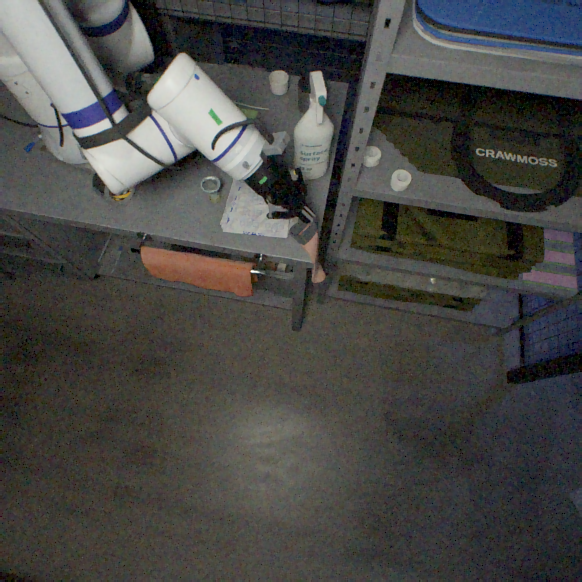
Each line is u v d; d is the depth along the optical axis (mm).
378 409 1554
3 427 1522
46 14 469
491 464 1481
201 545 1378
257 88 1119
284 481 1456
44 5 463
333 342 1655
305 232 768
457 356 1635
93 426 1525
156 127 648
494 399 1570
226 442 1505
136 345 1647
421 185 898
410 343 1655
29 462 1476
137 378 1595
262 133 1056
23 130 1057
